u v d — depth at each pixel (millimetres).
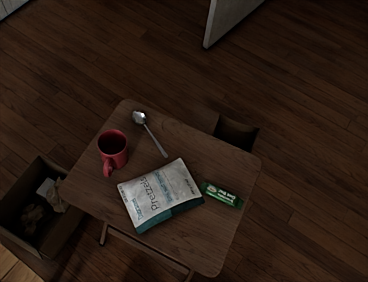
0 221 1438
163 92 1956
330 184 1730
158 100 1927
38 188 1531
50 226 1558
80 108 1876
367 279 1518
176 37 2167
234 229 930
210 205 959
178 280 1479
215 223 935
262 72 2062
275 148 1814
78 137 1789
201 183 989
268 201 1670
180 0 2332
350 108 1964
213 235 919
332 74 2080
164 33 2178
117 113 1091
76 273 1473
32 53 2045
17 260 793
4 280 771
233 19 2136
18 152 1732
